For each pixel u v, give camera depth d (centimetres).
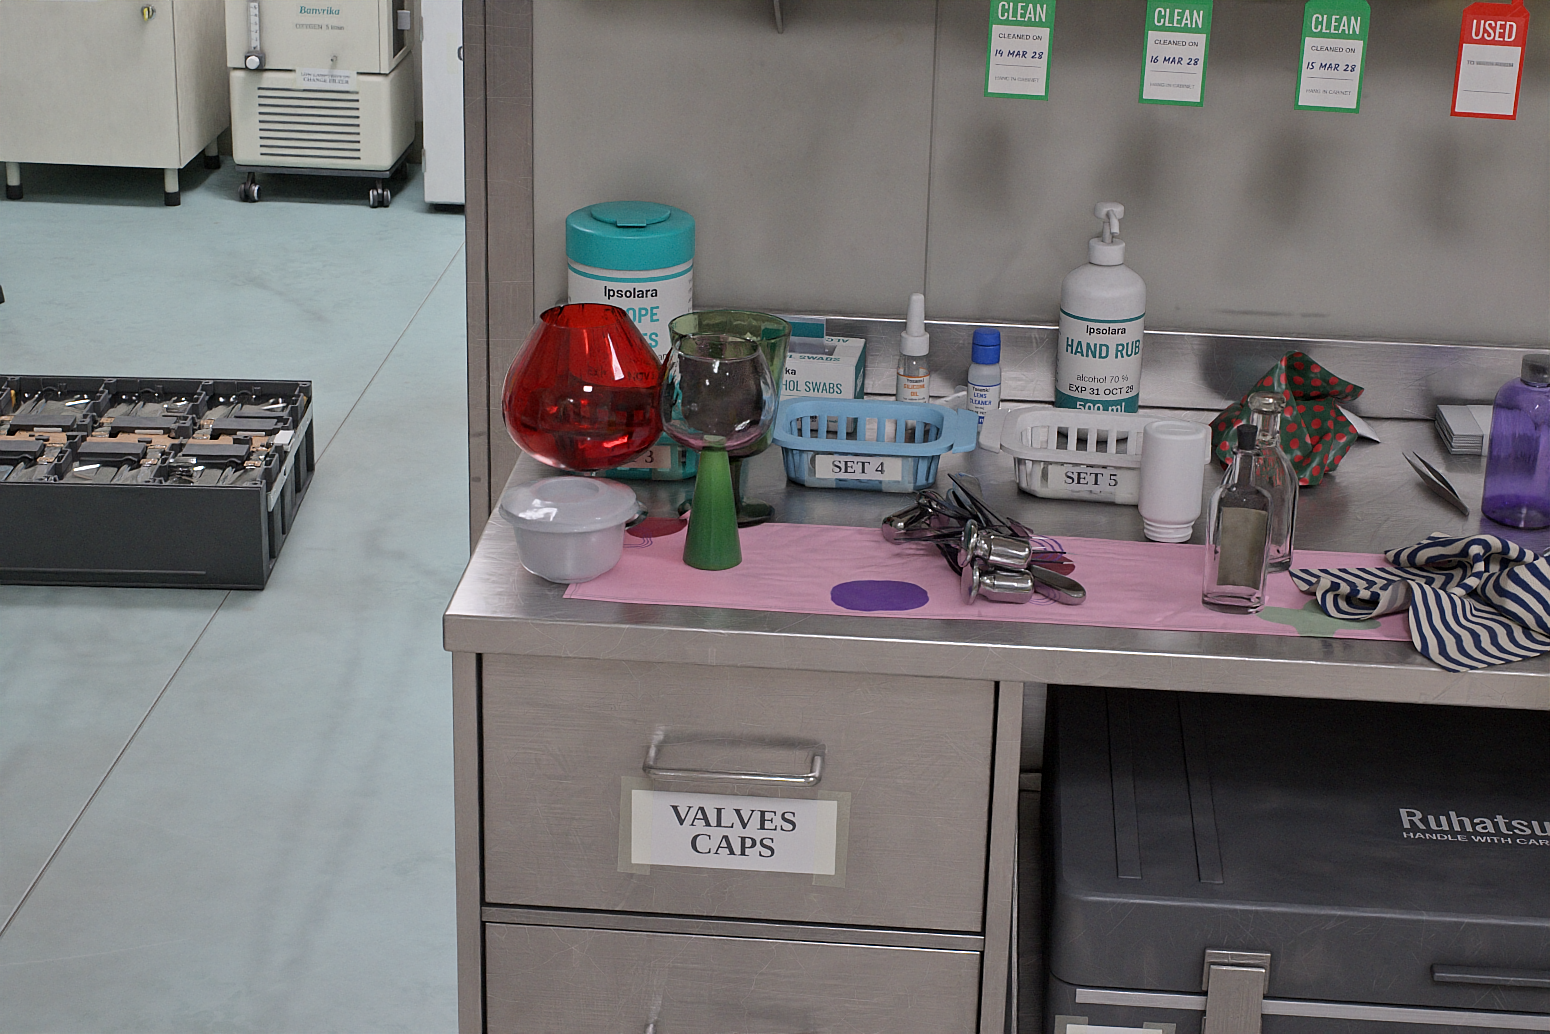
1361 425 245.9
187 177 655.2
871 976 217.3
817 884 214.9
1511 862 218.8
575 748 212.6
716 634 205.0
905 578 214.1
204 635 414.7
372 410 508.1
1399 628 207.5
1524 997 212.5
